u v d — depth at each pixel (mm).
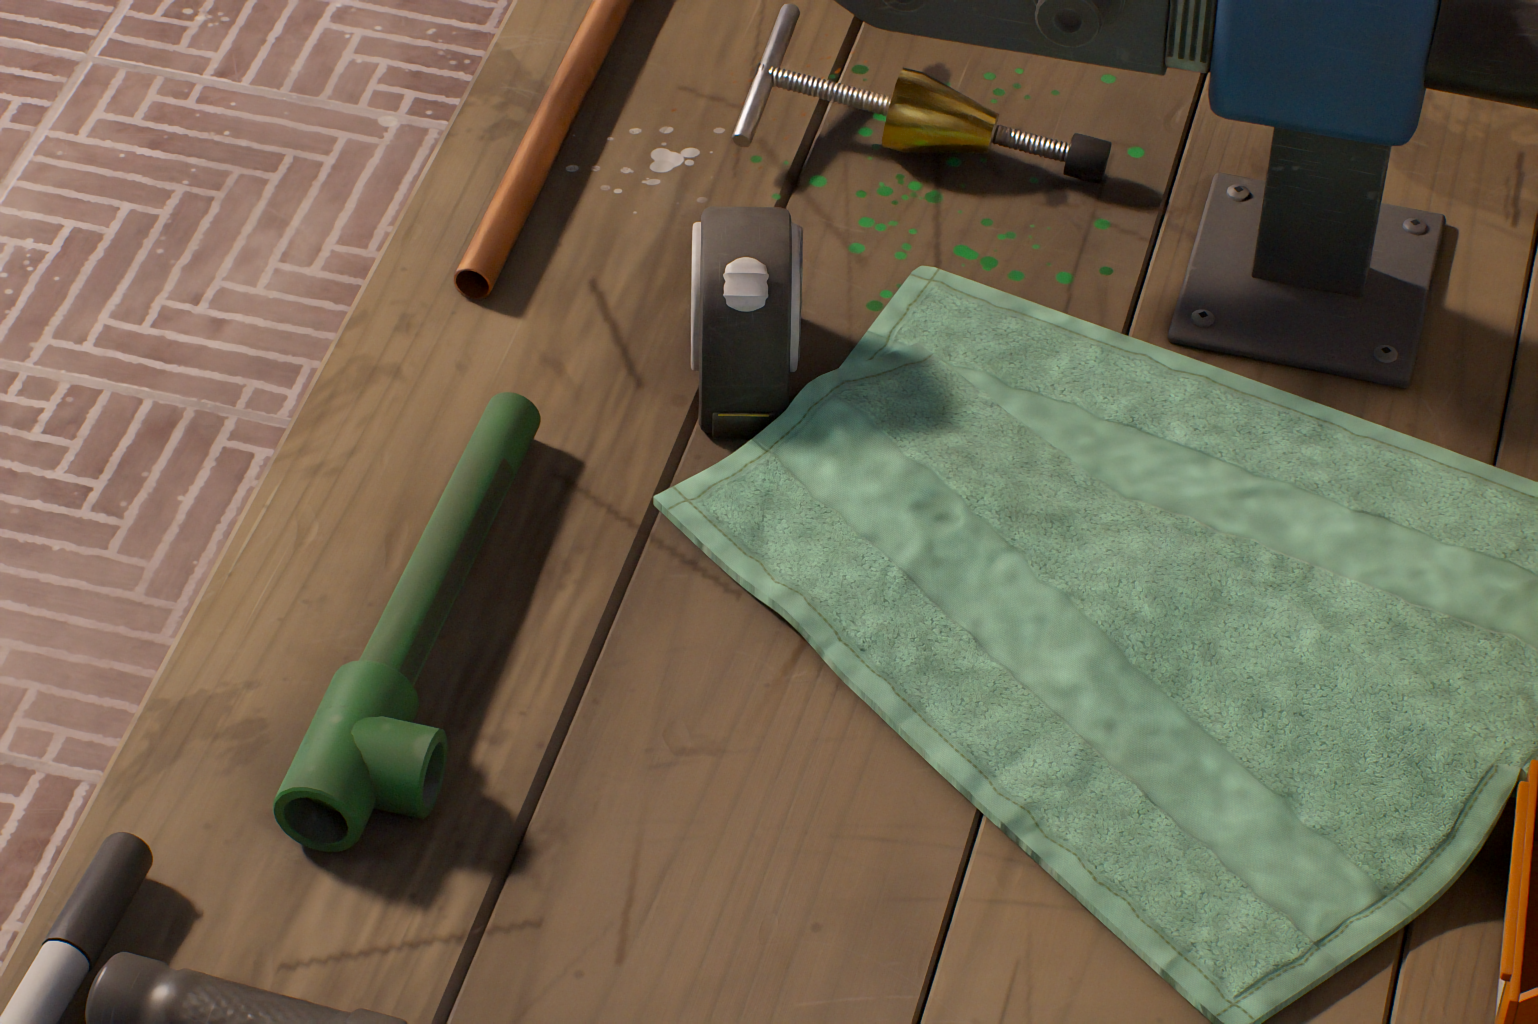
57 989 1155
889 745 1257
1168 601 1279
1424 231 1446
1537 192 1473
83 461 2615
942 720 1258
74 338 2705
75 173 2836
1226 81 1346
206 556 2552
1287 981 1183
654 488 1341
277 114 2893
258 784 1236
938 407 1353
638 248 1434
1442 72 1328
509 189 1434
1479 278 1436
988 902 1210
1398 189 1472
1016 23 1372
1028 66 1521
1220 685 1262
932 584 1299
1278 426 1365
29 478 2601
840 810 1236
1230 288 1420
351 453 1349
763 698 1270
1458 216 1461
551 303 1410
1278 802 1235
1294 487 1343
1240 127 1497
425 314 1404
